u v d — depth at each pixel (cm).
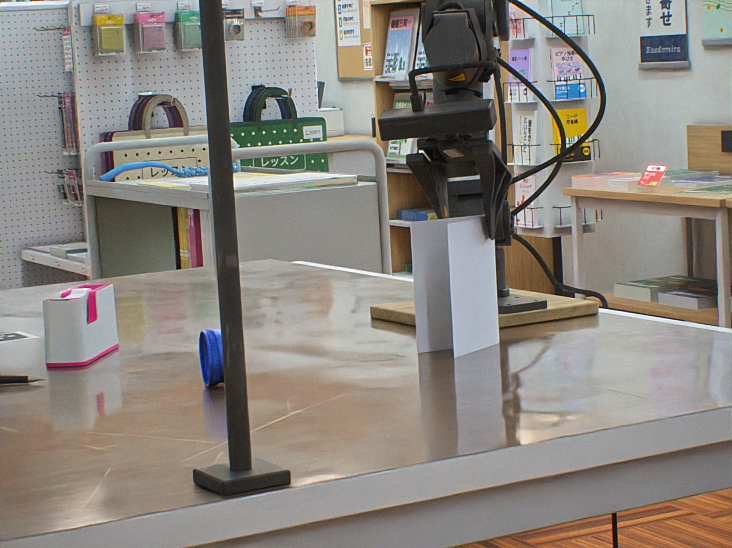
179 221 410.8
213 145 141.0
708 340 200.3
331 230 389.8
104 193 434.8
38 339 229.5
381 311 229.4
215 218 141.9
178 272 294.5
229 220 141.7
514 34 716.5
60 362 207.1
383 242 395.4
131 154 561.8
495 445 153.7
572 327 214.8
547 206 717.5
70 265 639.0
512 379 183.6
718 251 603.8
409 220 853.2
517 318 218.0
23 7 685.3
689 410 163.5
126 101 578.2
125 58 576.8
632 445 159.3
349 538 146.9
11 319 249.6
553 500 156.7
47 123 693.5
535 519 155.9
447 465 149.9
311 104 608.6
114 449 160.8
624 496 160.5
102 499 142.4
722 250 602.3
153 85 582.0
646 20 718.3
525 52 715.3
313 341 215.3
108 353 215.0
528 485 155.3
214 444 160.5
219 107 140.6
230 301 142.4
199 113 590.1
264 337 220.6
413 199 867.1
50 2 1334.8
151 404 181.1
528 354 197.8
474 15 198.8
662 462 162.4
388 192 860.5
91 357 209.3
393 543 149.0
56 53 692.9
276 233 383.8
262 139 586.7
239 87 595.9
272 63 600.7
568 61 714.5
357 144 390.1
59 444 164.2
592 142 762.3
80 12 567.5
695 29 693.0
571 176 675.1
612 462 158.3
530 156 718.6
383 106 855.5
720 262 603.5
